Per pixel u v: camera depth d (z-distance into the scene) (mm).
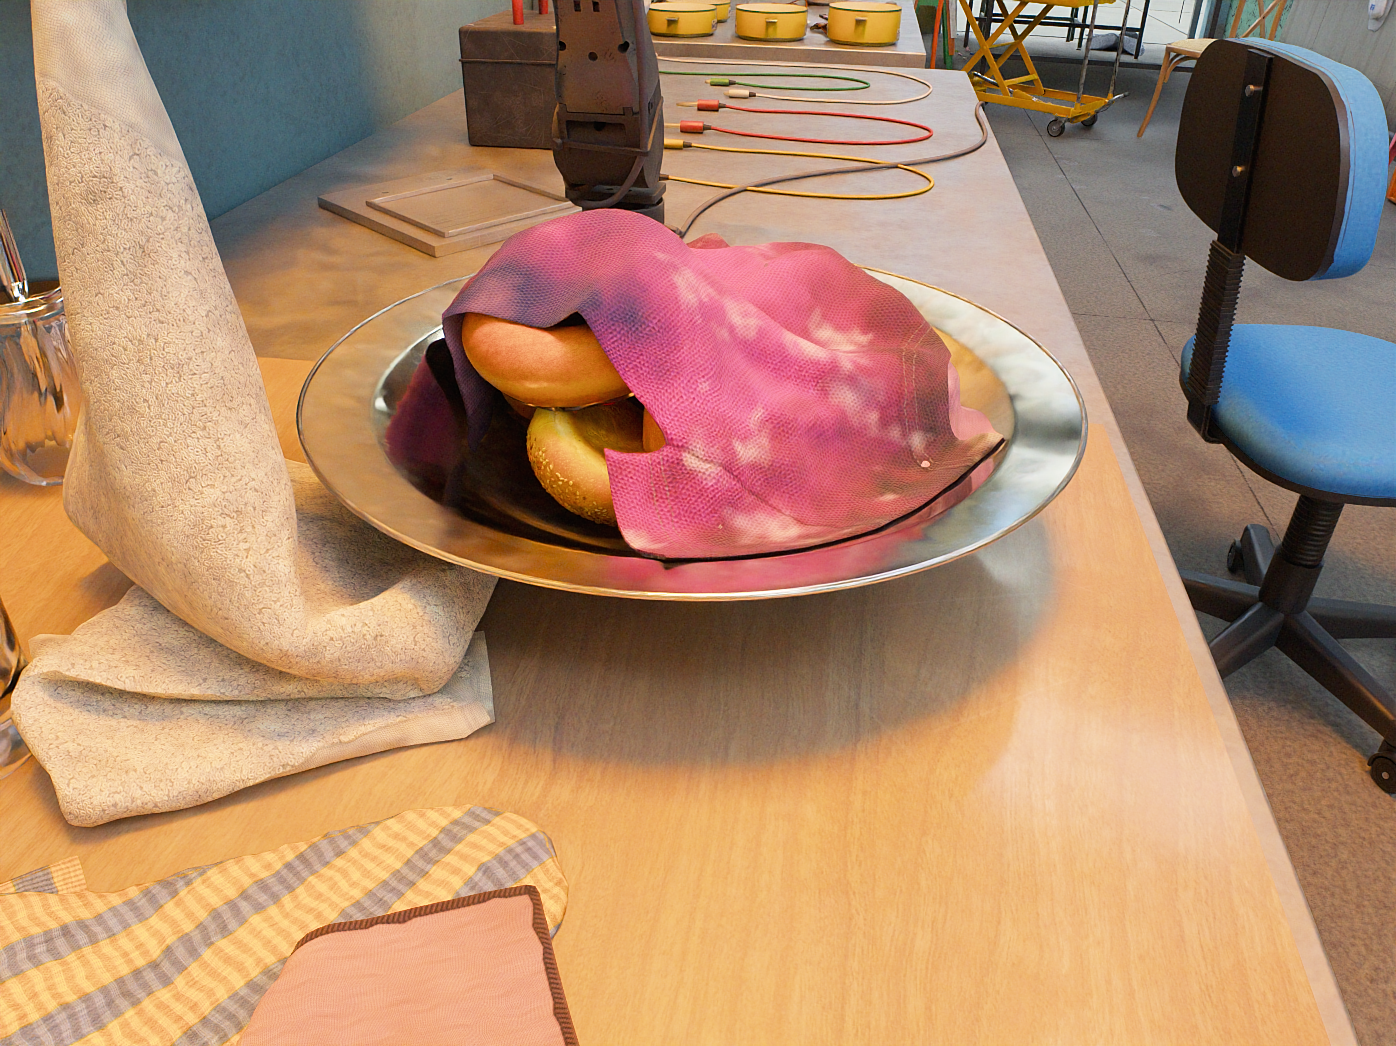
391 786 360
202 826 342
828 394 445
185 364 318
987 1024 288
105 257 307
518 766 369
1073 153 4672
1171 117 5498
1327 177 1043
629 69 638
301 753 355
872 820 351
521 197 960
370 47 1240
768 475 424
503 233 879
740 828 347
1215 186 1304
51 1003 271
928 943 311
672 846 340
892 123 1321
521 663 417
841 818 352
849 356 451
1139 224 3736
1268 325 1546
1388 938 1214
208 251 326
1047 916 319
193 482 324
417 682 383
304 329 712
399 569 442
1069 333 730
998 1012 291
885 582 468
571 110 662
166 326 315
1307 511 1474
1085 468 560
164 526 328
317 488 500
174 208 314
